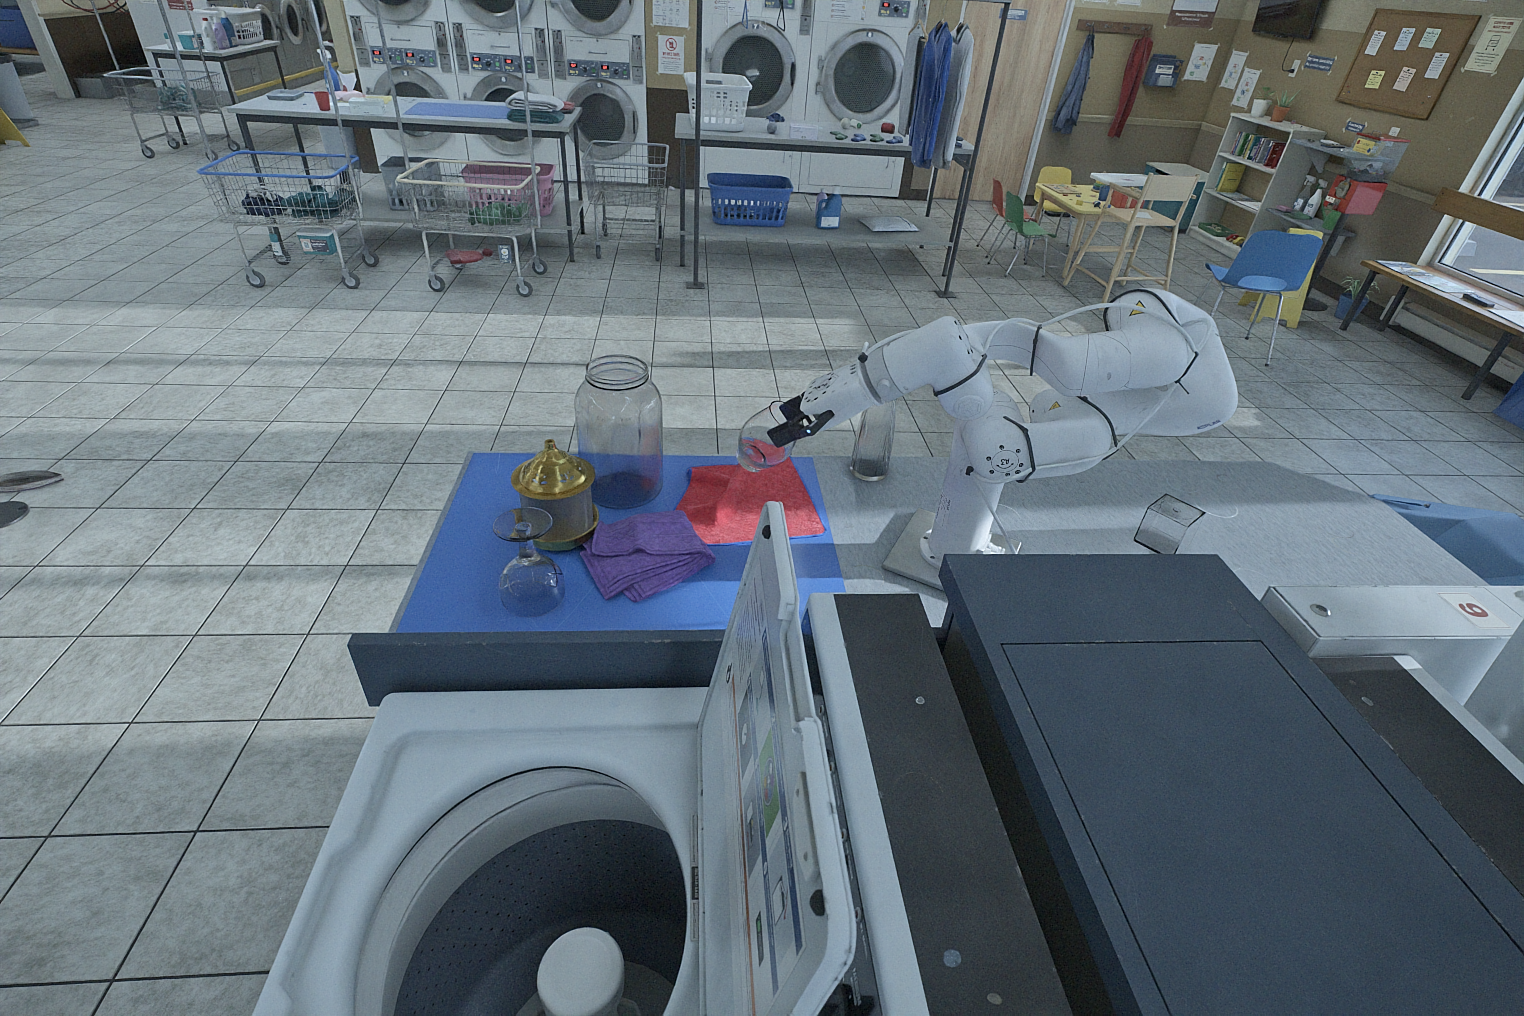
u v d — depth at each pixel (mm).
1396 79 5155
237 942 1596
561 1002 871
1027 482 1577
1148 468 1657
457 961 1128
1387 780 768
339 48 6236
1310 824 721
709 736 940
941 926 638
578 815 1079
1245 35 6570
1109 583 995
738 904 674
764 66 7209
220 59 6841
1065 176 6300
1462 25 4719
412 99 5118
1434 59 4893
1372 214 5342
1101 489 1574
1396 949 630
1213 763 771
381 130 6609
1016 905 657
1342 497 1610
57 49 8415
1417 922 650
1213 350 1075
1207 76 6876
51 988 1506
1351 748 800
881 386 1031
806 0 6294
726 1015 659
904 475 1569
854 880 689
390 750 958
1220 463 1695
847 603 958
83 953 1560
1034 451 1086
